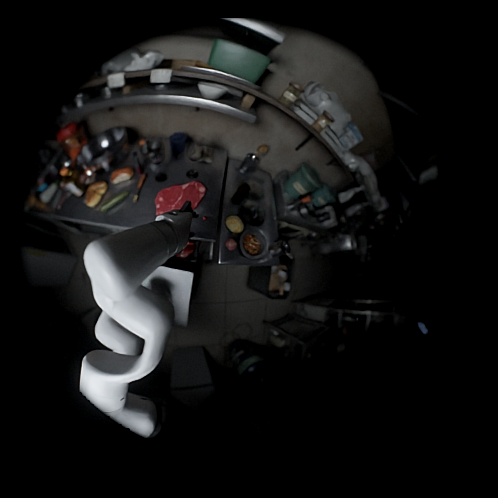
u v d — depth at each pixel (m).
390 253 1.818
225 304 1.220
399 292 1.849
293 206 0.779
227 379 0.728
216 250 0.648
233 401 0.403
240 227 0.619
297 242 1.969
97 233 0.674
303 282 1.809
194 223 0.483
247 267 1.451
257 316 1.326
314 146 0.566
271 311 1.424
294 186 0.792
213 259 0.706
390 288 2.550
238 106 0.234
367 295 3.362
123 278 0.070
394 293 2.213
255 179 0.799
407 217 0.546
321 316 1.121
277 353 1.027
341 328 0.798
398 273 1.363
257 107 0.379
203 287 1.177
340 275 2.577
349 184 0.816
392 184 0.506
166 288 0.489
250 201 0.711
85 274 0.555
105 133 0.207
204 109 0.383
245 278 1.403
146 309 0.097
